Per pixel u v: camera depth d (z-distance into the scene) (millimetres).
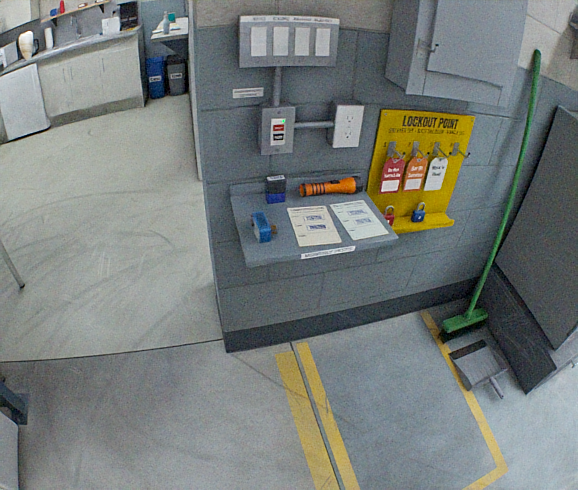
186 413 1230
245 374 1374
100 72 2983
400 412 1257
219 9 598
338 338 1516
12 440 935
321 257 1190
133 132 2963
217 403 1273
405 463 1095
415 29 608
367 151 945
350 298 1400
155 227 1997
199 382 1333
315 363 1423
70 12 2608
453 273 1506
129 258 1807
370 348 1480
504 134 1012
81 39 2967
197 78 789
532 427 1129
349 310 1457
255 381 1353
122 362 1361
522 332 1302
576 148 903
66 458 1001
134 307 1578
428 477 1042
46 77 2764
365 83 799
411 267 1373
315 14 651
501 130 997
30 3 2259
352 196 952
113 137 2903
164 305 1600
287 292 1269
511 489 934
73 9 2736
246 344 1434
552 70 845
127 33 2764
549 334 1157
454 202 1180
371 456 1126
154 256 1827
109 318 1519
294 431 1204
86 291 1622
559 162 1009
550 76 863
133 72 3113
